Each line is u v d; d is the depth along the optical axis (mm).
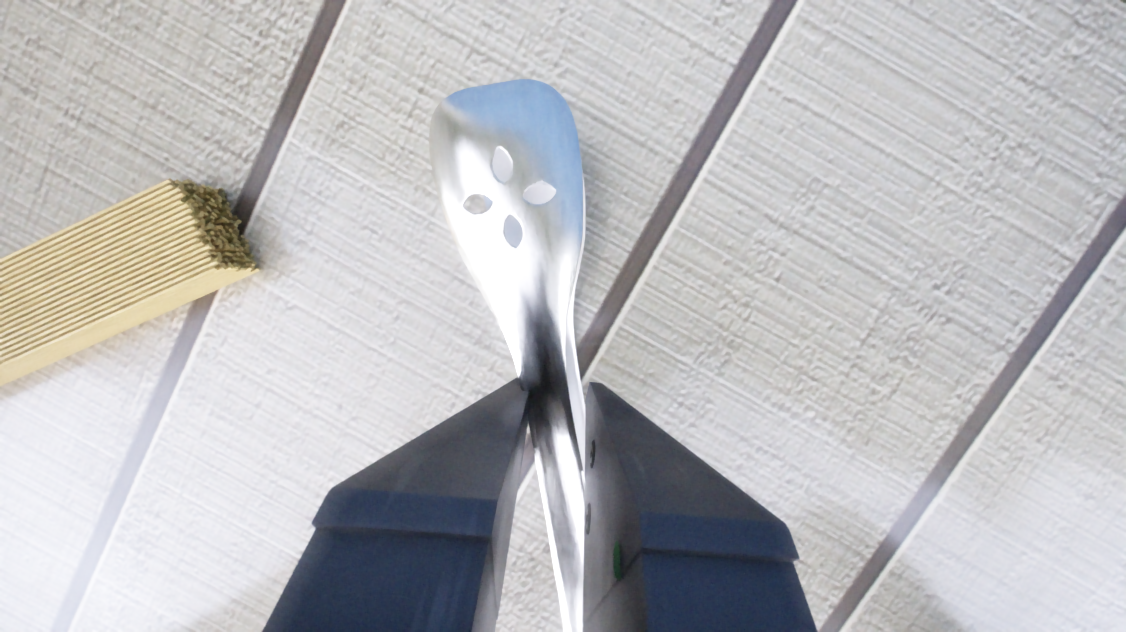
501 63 164
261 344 181
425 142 169
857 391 172
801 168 164
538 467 128
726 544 56
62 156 176
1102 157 159
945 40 157
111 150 175
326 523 51
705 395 175
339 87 168
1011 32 155
